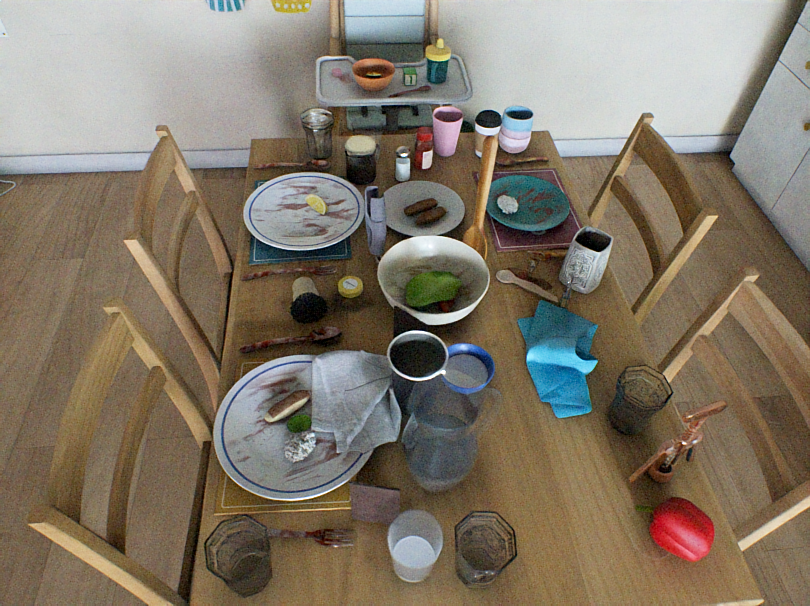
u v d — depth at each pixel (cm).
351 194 139.0
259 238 127.4
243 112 254.6
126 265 229.5
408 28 205.4
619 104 269.3
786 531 168.0
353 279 121.8
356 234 133.4
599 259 116.7
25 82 236.2
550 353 107.2
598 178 275.6
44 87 238.4
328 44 236.6
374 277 124.7
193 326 130.8
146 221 121.8
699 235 124.7
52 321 210.2
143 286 222.6
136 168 268.4
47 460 175.6
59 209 250.1
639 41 248.1
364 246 130.9
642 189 271.0
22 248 234.0
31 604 149.9
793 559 162.8
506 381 108.3
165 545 160.4
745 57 258.1
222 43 232.3
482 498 93.5
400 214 137.3
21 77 234.6
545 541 89.3
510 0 230.7
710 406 82.6
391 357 95.7
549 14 236.2
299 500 91.9
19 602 150.1
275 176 146.6
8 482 170.8
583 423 103.0
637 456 99.1
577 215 139.4
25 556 157.5
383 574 85.5
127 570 91.8
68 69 234.0
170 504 167.9
